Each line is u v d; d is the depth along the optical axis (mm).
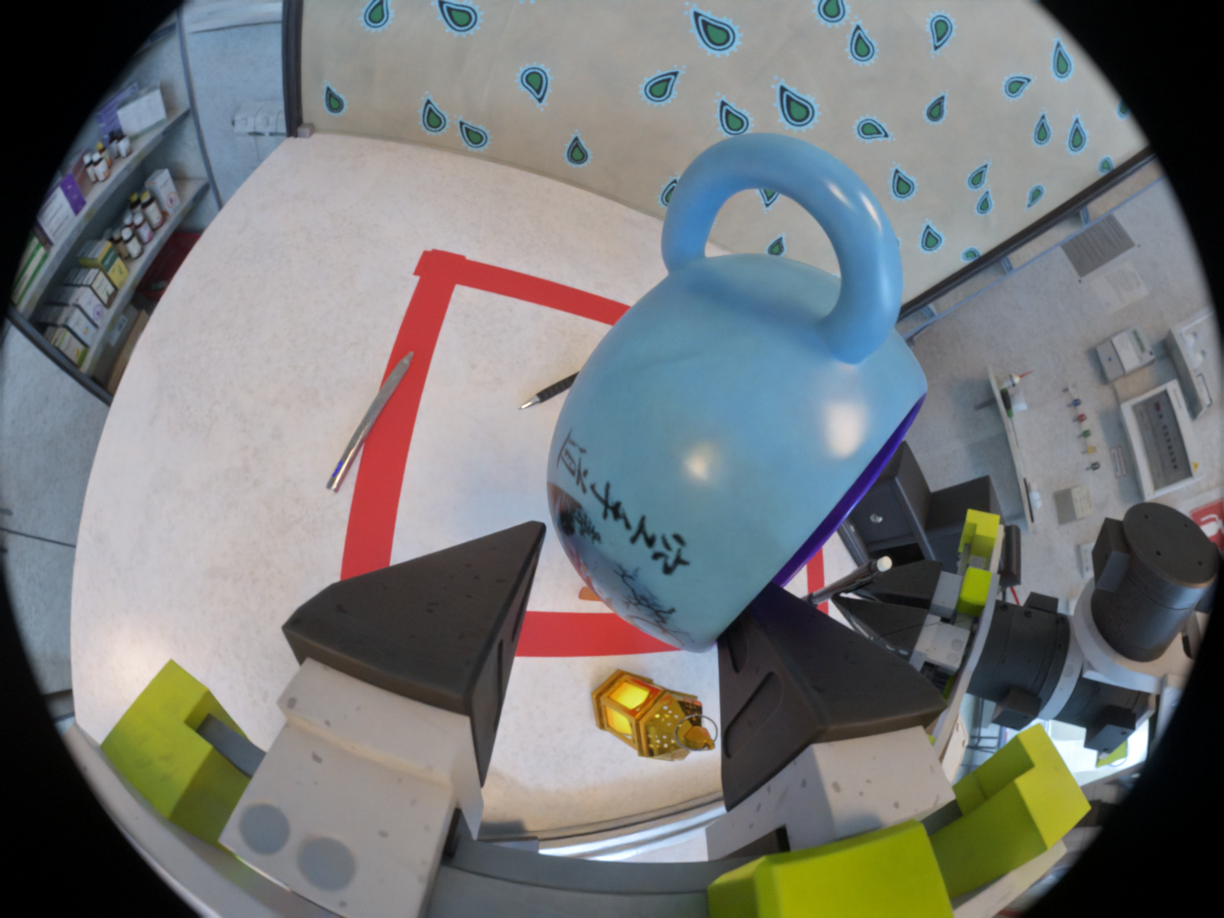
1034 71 131
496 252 392
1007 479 934
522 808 236
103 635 113
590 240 458
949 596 151
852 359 55
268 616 206
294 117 284
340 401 280
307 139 322
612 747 286
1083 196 233
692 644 75
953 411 1178
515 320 376
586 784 264
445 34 251
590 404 73
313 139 327
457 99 338
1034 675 92
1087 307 619
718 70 304
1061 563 682
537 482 336
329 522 251
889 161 364
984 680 113
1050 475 774
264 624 203
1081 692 68
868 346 50
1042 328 807
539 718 272
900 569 182
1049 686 83
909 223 452
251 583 207
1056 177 245
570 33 269
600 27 262
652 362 65
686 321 65
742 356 59
